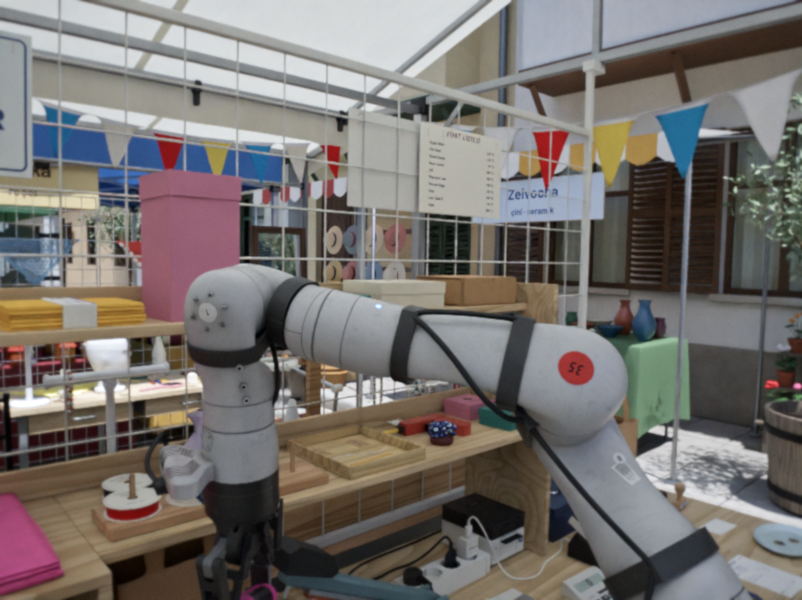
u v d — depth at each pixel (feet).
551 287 4.253
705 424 15.901
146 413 9.418
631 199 17.876
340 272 23.652
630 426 5.706
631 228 17.912
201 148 12.442
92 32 5.402
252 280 1.829
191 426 16.329
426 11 7.403
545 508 4.355
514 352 1.614
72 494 2.876
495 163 5.245
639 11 15.632
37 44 6.557
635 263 17.904
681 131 5.703
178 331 2.691
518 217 14.114
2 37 2.784
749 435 14.770
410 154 4.630
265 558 2.145
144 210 2.919
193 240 2.791
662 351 13.249
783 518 9.925
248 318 1.762
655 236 17.261
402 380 1.728
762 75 15.125
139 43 5.687
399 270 21.073
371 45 7.877
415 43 8.046
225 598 1.868
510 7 20.891
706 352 16.352
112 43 5.561
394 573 4.114
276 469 1.980
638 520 1.564
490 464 4.725
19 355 11.163
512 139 7.174
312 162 13.203
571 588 3.806
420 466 3.454
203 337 1.778
